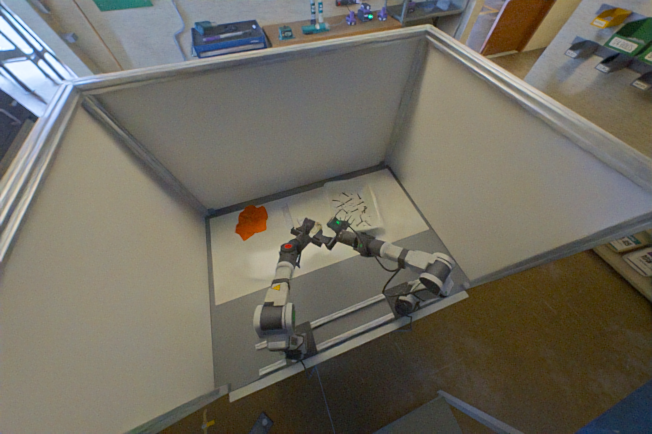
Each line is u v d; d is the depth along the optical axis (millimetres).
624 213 452
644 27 1470
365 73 828
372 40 712
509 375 1380
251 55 635
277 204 1196
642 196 422
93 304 454
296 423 1260
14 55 3171
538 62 2064
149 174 791
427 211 1115
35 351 345
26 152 413
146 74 582
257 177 1086
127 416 450
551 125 500
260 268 1002
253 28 2016
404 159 1169
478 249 864
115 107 642
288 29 2021
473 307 1597
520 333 1506
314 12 2232
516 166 629
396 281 970
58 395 355
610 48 1640
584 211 513
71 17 1782
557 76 1969
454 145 819
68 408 362
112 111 647
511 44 3785
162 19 1976
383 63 820
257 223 1127
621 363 1413
